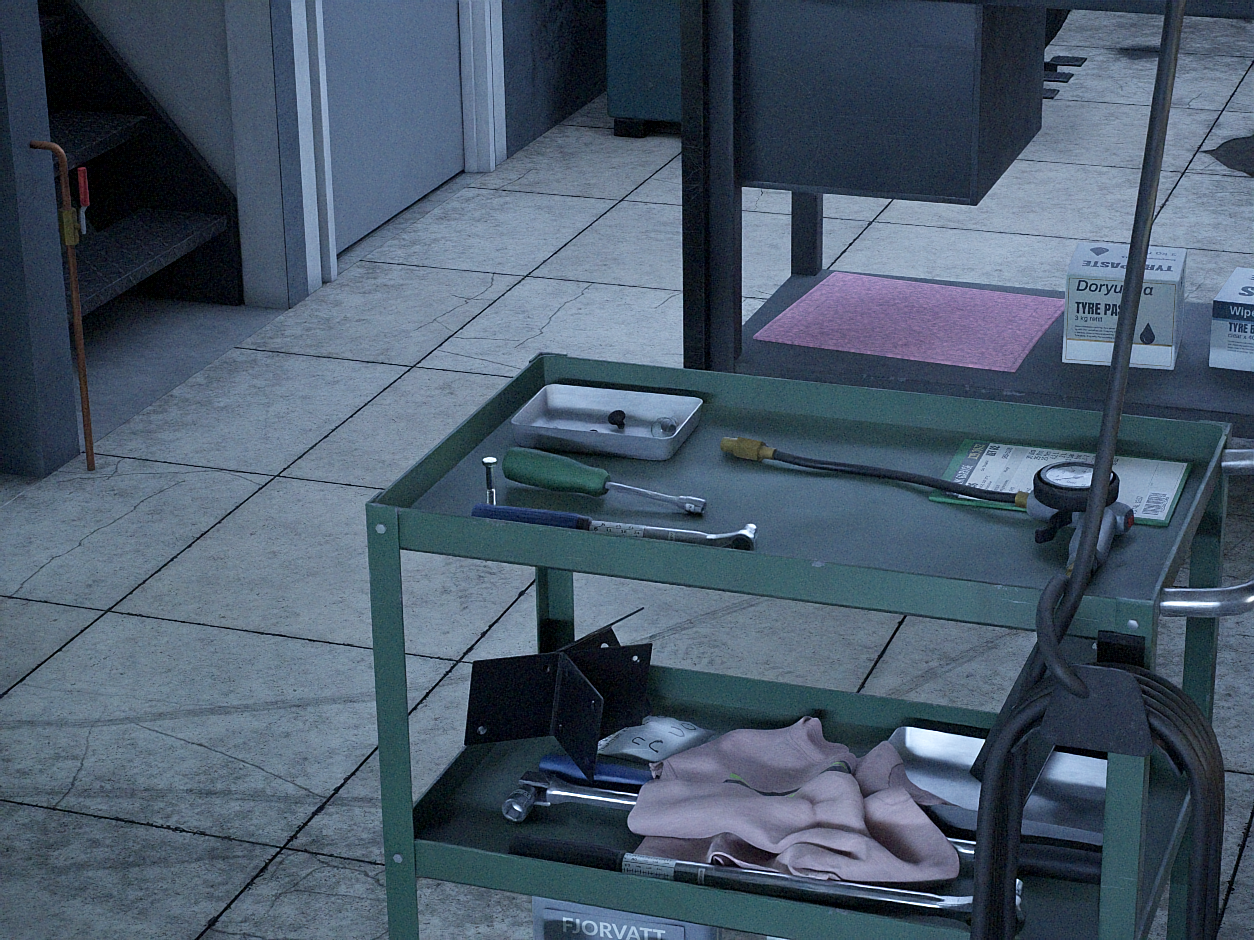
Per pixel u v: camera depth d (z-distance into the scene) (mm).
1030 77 4995
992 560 2543
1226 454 2691
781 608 4426
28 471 4997
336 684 4201
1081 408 4719
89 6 5774
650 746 2934
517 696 2882
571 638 3076
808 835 2690
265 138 5722
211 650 4318
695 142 4735
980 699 4119
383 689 2650
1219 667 4205
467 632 4363
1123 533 2584
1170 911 2947
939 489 2691
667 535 2567
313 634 4365
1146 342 4820
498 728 2889
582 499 2694
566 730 2888
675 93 6978
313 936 3535
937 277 5973
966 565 2534
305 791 3890
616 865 2689
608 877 2645
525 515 2601
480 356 5554
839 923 2576
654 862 2683
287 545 4692
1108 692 2283
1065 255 6101
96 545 4705
